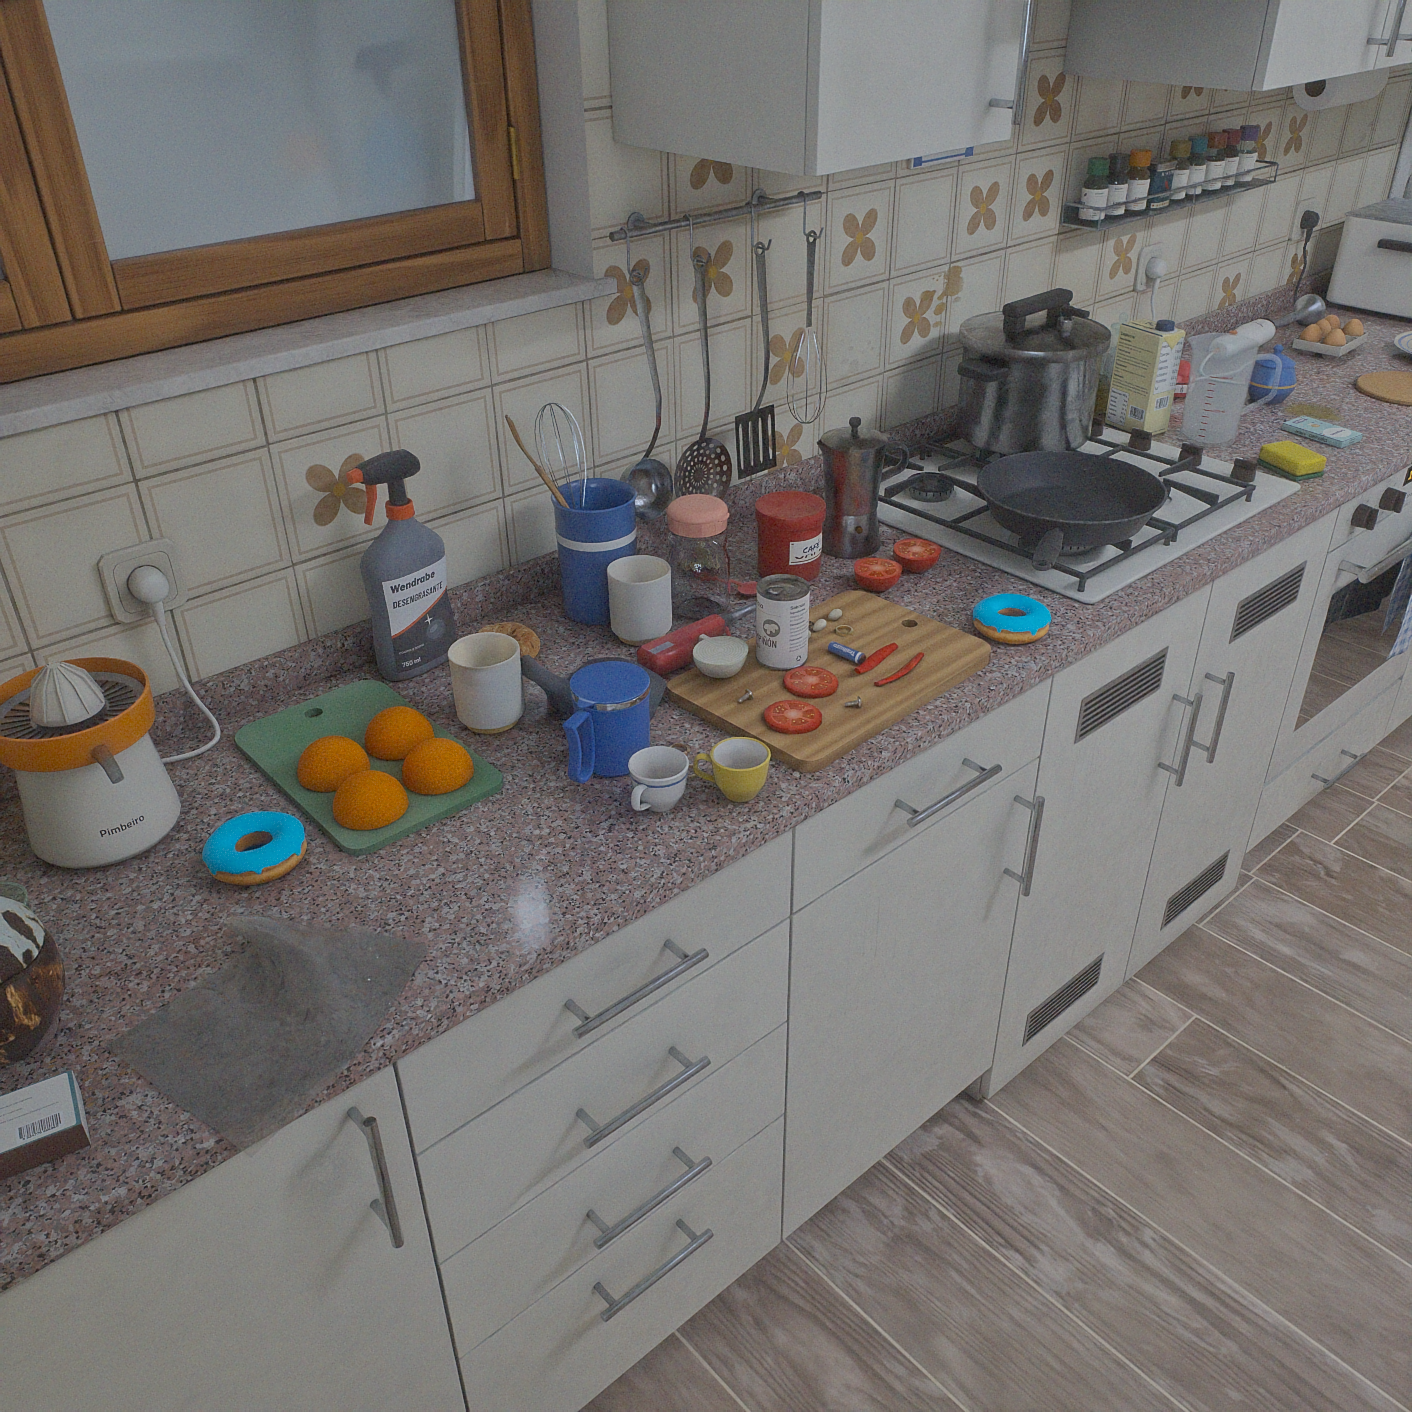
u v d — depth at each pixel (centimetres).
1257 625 207.3
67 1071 102.1
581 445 173.5
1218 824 233.8
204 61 133.6
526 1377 149.0
